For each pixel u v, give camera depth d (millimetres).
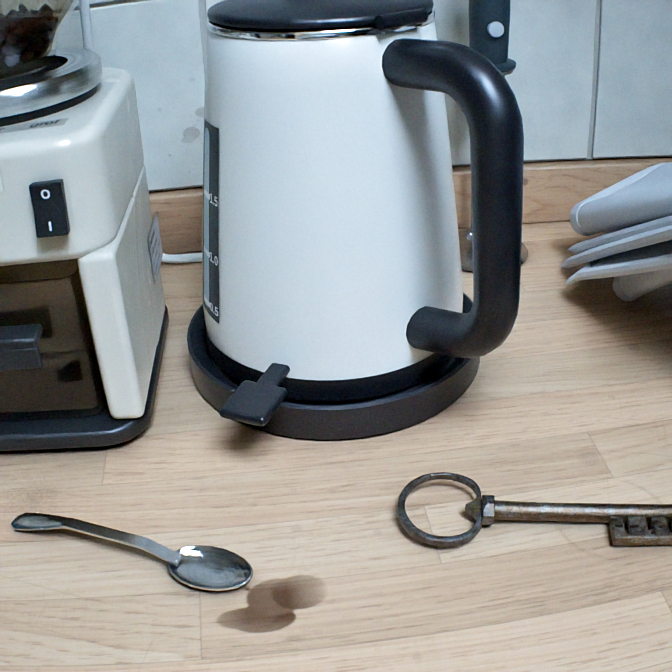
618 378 493
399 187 412
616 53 623
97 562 381
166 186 639
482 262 381
